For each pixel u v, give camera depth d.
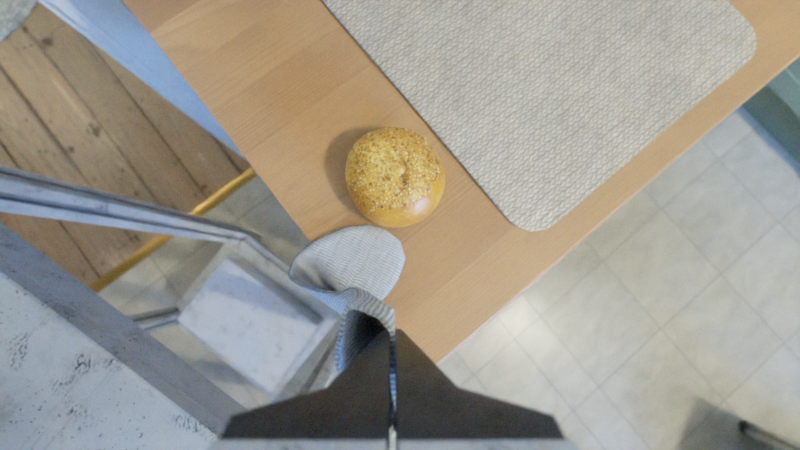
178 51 0.273
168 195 1.163
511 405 0.083
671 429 1.126
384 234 0.256
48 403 0.229
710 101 0.284
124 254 1.133
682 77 0.283
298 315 0.887
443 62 0.276
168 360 0.272
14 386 0.230
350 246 0.252
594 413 1.123
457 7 0.283
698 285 1.191
